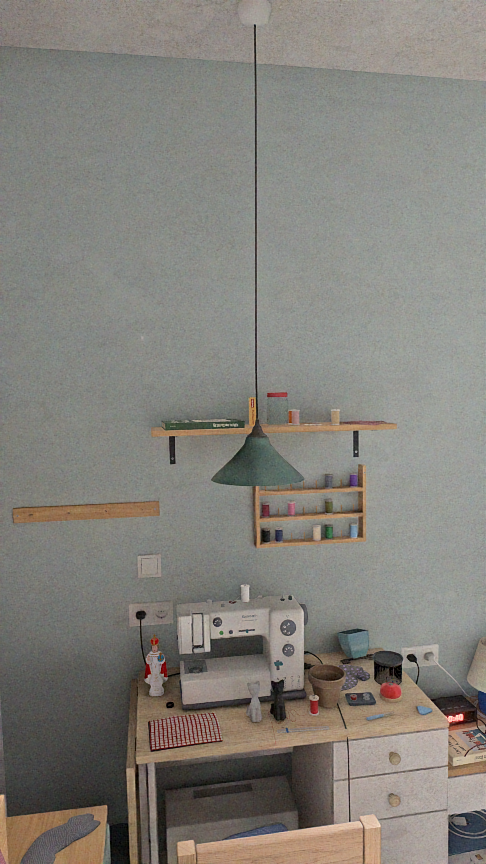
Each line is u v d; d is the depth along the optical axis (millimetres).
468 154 2111
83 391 1951
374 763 1668
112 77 1894
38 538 1961
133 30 1771
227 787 2084
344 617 2161
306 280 2047
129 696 2051
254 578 2094
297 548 2112
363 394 2111
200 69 1937
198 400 2015
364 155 2048
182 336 1991
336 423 1917
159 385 1990
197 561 2056
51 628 1990
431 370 2147
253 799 1995
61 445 1952
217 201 1977
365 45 1872
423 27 1781
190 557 2051
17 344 1906
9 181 1866
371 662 2069
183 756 1574
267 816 1920
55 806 2036
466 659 2257
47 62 1858
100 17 1705
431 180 2095
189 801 1991
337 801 1658
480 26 1779
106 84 1892
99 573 2003
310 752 1886
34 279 1900
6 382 1909
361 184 2054
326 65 1985
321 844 1127
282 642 1821
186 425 1817
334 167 2034
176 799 2002
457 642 2245
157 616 2046
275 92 1982
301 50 1894
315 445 2095
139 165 1927
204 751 1582
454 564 2219
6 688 1979
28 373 1918
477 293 2155
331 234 2050
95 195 1912
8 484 1933
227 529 2065
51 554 1972
